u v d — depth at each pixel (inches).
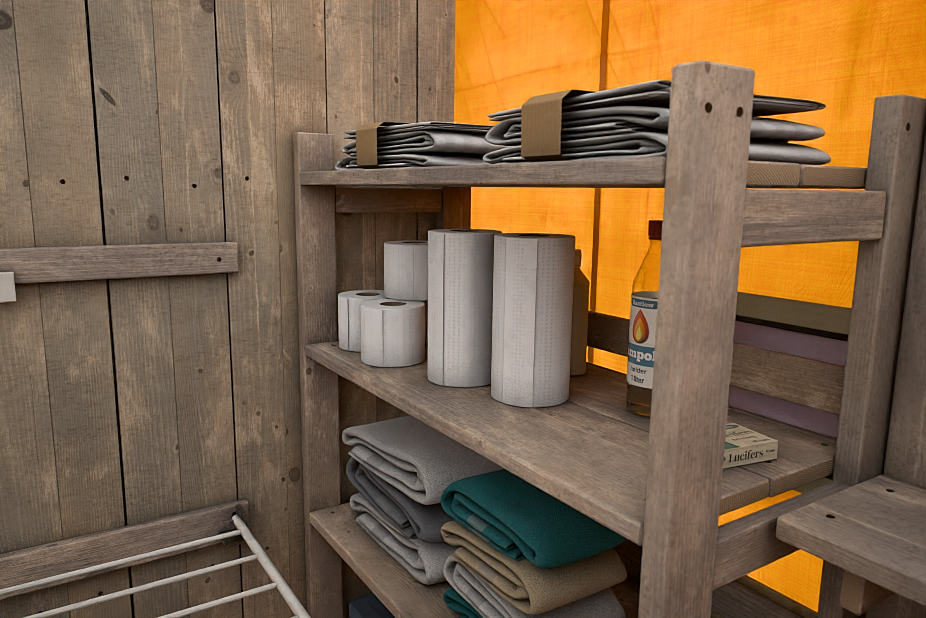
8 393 43.20
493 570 36.14
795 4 35.29
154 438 48.35
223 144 47.88
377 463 47.38
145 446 48.10
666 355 22.57
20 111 41.34
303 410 52.92
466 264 39.38
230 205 48.76
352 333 49.10
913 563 23.03
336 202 51.43
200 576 51.68
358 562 46.64
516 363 36.81
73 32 42.17
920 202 28.34
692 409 22.81
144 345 47.07
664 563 23.42
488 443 31.93
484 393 39.63
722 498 26.57
